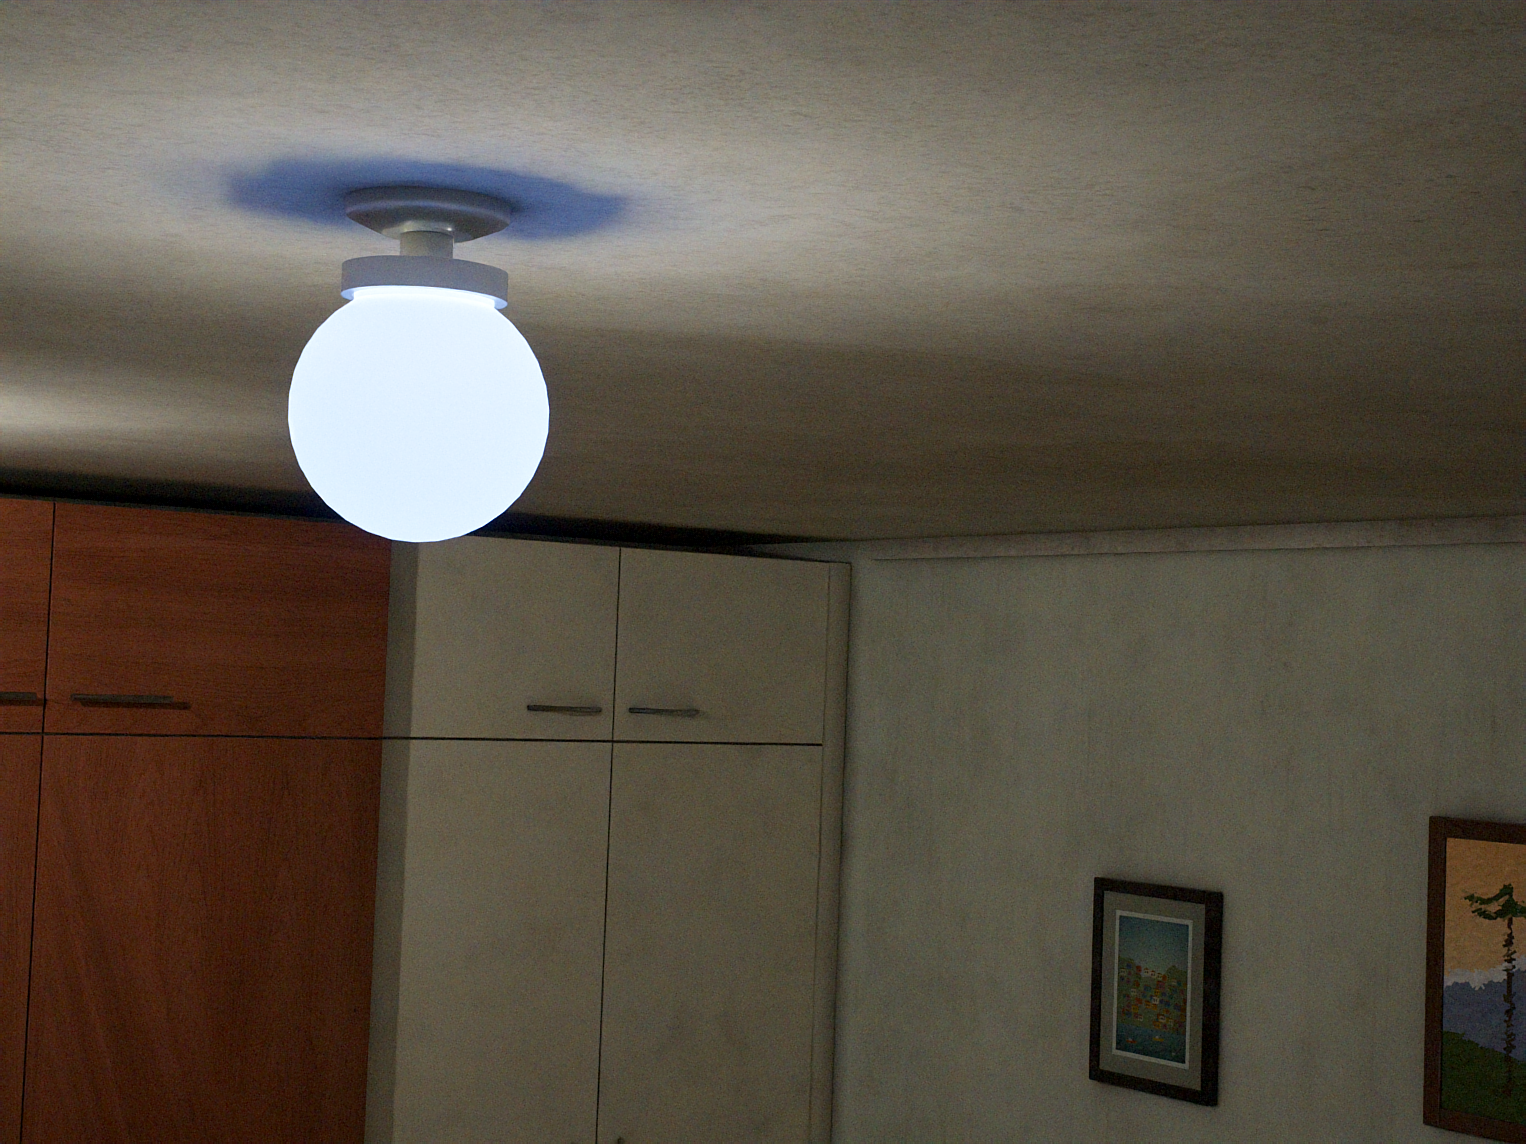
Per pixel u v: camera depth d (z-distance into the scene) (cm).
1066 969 420.0
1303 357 195.2
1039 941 425.8
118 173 138.7
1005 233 146.5
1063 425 252.0
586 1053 434.8
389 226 141.6
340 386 136.4
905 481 329.3
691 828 449.6
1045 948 424.5
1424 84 107.8
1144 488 326.3
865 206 139.8
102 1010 374.7
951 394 228.7
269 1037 391.7
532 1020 428.0
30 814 368.1
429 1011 415.4
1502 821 349.9
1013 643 435.5
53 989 370.0
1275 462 283.4
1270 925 383.6
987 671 440.7
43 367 235.0
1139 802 408.1
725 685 454.8
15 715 366.9
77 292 185.2
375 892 403.7
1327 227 141.1
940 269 160.1
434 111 120.0
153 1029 379.7
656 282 169.7
